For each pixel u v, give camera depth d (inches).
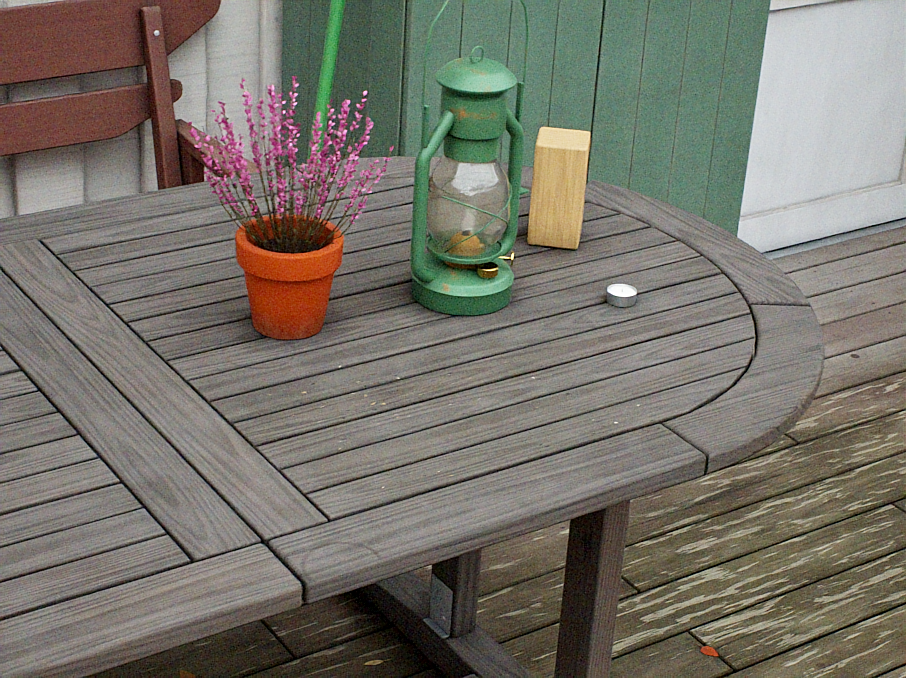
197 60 128.11
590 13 122.60
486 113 85.15
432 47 116.42
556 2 120.57
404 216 99.69
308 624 115.16
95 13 119.78
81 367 82.00
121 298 88.55
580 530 95.31
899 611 120.14
